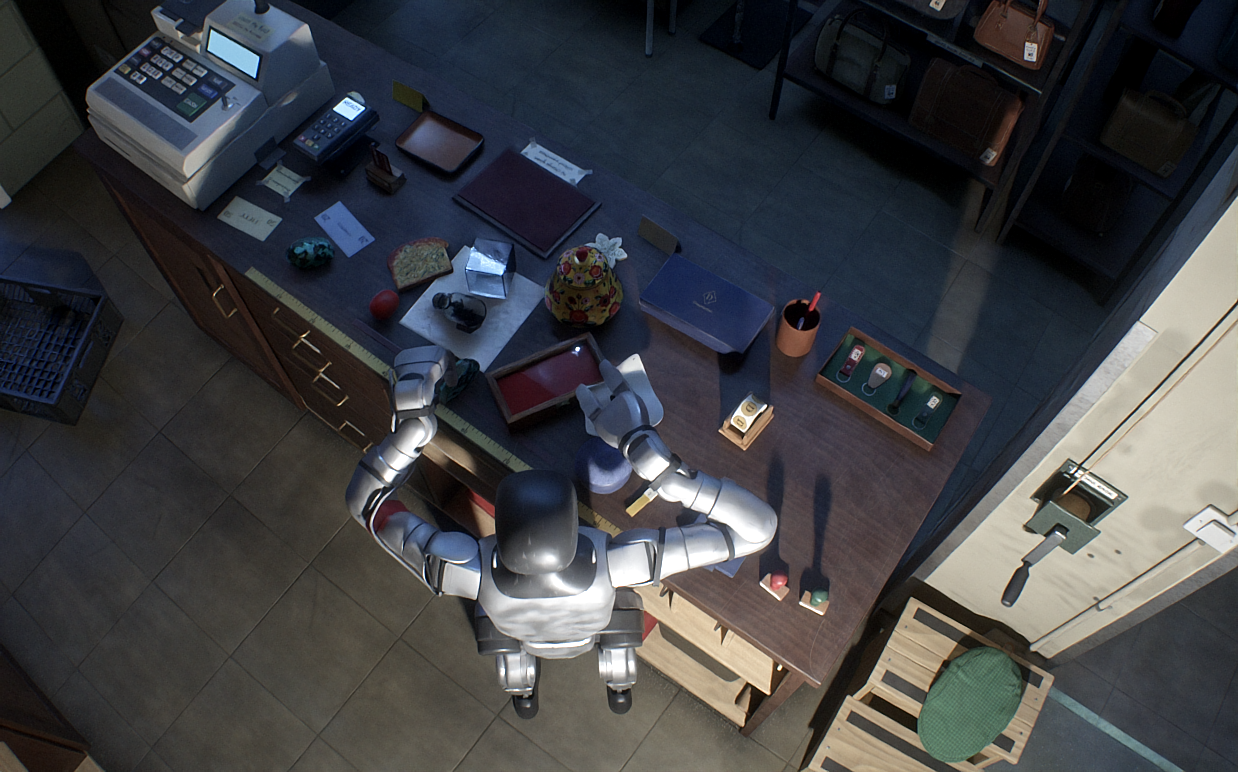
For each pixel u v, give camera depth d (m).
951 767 2.081
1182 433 1.256
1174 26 2.137
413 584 2.530
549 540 1.226
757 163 3.218
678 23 3.552
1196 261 1.035
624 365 1.736
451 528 2.606
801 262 3.024
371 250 1.920
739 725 2.357
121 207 2.232
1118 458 1.391
